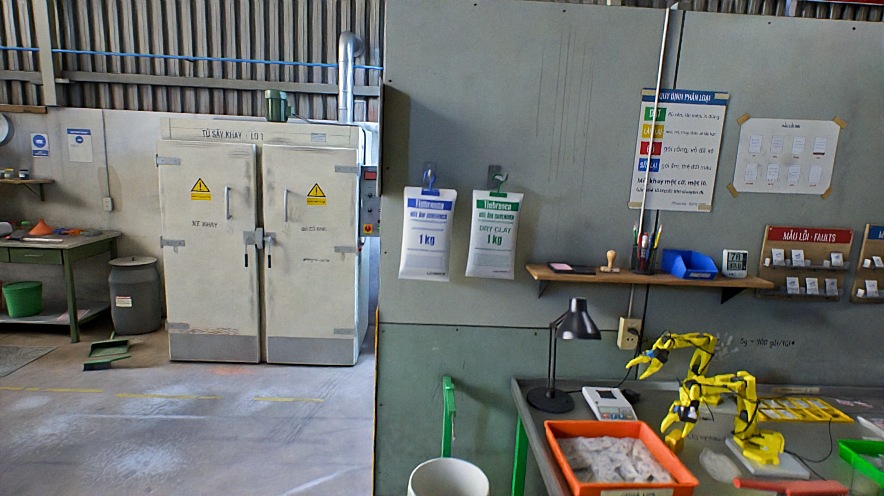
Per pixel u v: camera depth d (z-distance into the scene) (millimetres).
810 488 1218
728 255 1687
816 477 1366
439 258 1570
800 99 1682
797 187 1739
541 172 1702
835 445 1532
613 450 1416
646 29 1623
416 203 1538
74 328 3967
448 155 1681
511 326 1807
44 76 4157
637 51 1635
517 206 1614
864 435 1599
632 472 1321
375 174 3573
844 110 1694
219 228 3540
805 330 1846
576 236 1749
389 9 1587
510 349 1824
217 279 3611
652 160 1703
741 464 1410
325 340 3725
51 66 4143
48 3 4068
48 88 4176
